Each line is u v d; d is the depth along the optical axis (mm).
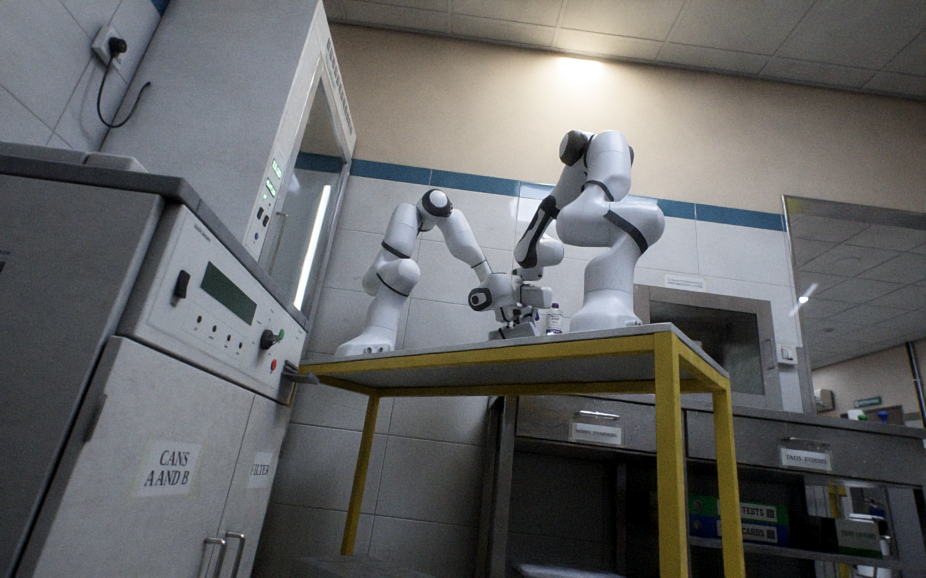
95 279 573
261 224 1462
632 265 1110
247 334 874
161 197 621
